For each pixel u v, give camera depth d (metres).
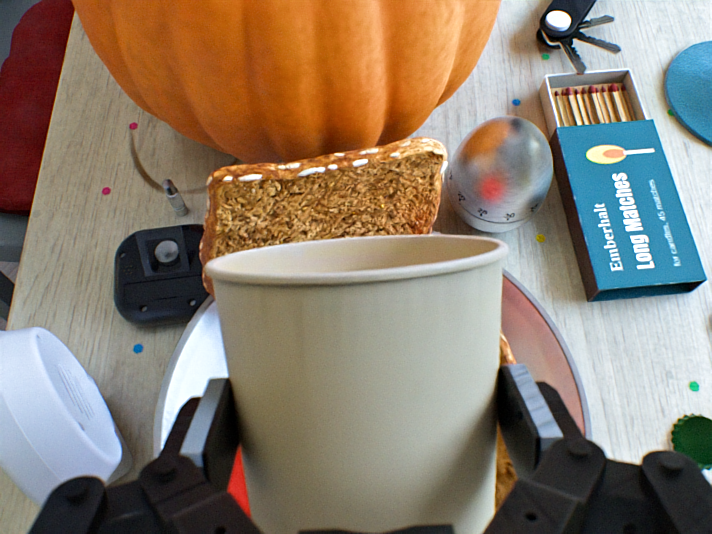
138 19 0.272
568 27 0.453
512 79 0.459
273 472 0.170
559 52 0.469
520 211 0.367
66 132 0.444
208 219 0.307
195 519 0.123
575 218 0.396
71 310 0.390
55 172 0.431
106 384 0.371
